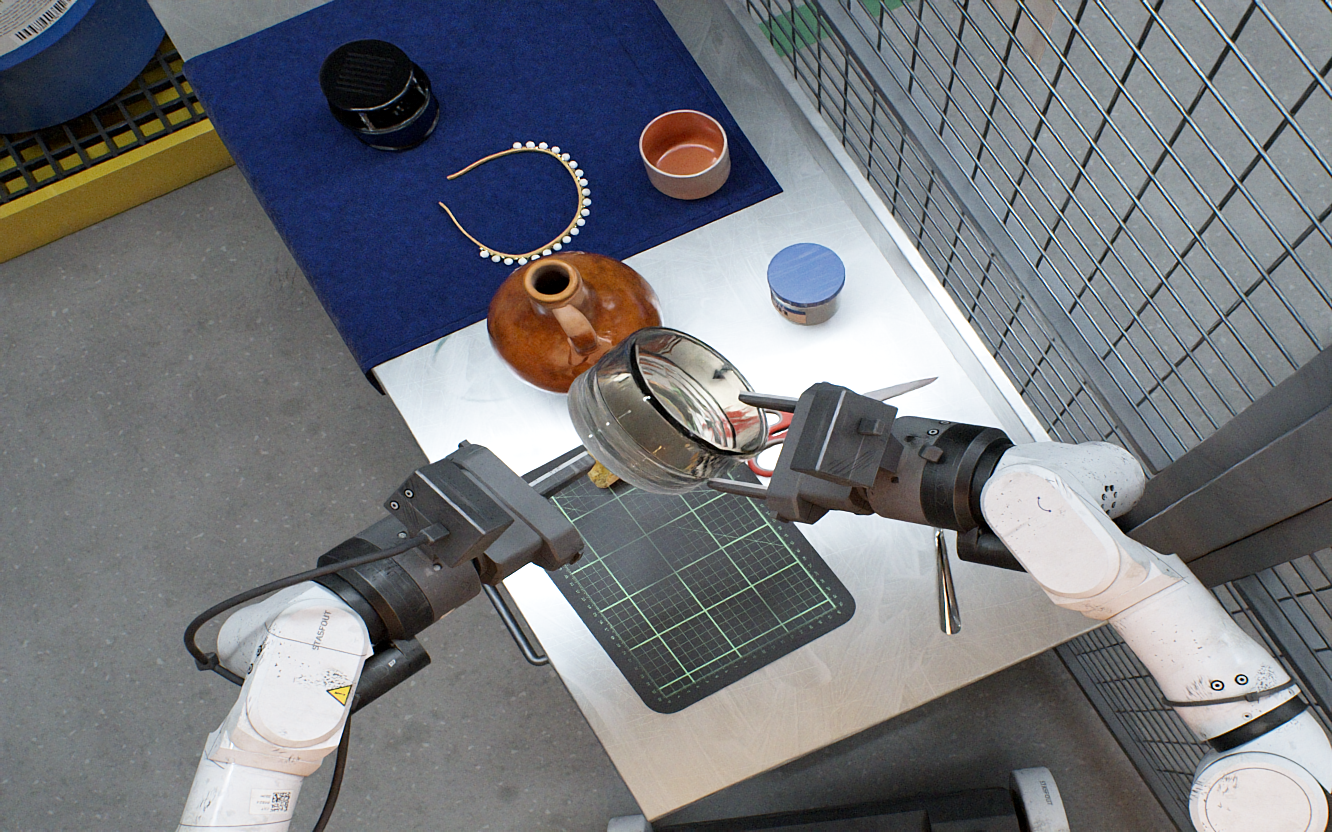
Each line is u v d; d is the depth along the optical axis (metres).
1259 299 2.559
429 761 2.497
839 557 1.620
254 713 1.070
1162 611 1.105
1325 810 1.042
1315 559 1.146
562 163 1.722
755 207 1.702
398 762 2.499
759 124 1.720
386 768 2.499
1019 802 2.379
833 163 1.634
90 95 2.540
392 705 2.518
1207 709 1.092
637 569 1.628
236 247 2.693
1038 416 2.544
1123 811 2.413
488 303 1.695
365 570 1.136
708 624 1.612
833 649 1.601
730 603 1.615
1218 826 1.055
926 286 1.580
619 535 1.636
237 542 2.589
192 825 1.082
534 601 1.631
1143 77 2.648
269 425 2.625
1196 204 2.598
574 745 2.487
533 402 1.674
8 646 2.578
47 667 2.567
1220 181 2.603
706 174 1.632
